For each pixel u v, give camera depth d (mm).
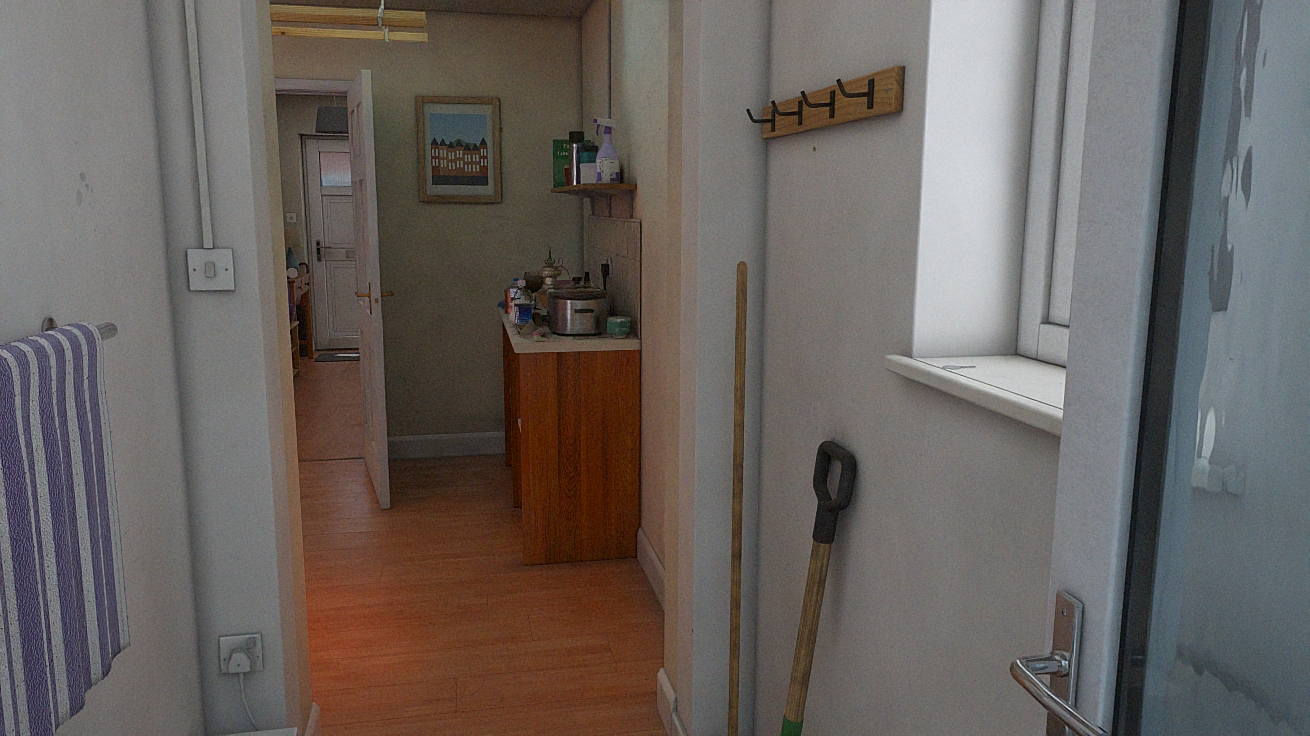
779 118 1991
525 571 3695
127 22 1722
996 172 1453
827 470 1808
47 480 1120
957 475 1349
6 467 1025
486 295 5270
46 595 1122
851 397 1708
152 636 1755
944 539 1391
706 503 2246
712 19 2062
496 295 5281
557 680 2851
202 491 2004
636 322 3745
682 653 2417
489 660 2975
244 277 1951
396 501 4558
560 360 3642
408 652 3026
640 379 3722
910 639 1508
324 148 8934
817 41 1819
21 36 1299
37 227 1328
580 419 3698
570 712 2673
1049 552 1142
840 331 1749
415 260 5159
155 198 1846
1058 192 1412
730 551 2280
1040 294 1440
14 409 1039
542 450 3686
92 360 1262
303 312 8781
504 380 5098
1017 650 1215
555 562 3773
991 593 1271
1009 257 1482
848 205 1696
